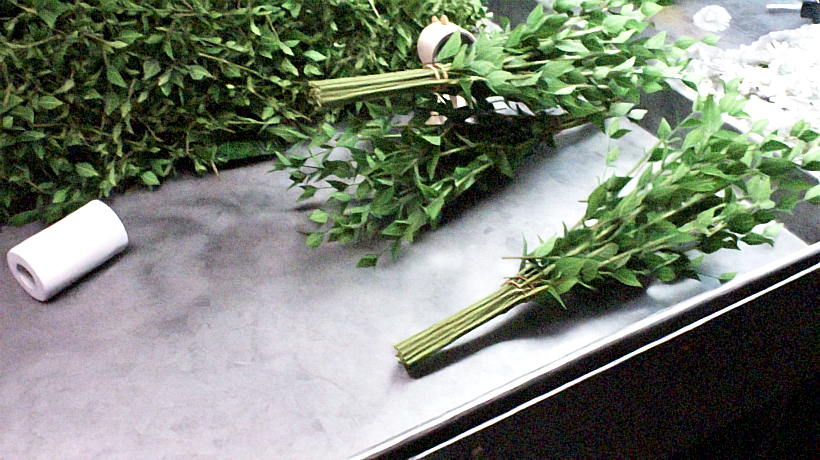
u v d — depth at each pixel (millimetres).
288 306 629
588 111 721
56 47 630
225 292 638
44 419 541
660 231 584
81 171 693
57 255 606
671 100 798
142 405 553
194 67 687
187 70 689
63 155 690
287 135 627
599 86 699
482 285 654
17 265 612
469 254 682
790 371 693
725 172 623
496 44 648
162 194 730
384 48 781
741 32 1176
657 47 707
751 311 594
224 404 556
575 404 533
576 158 795
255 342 599
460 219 717
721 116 691
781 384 698
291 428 542
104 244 633
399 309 630
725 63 978
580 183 764
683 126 683
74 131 669
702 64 988
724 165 643
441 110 669
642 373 558
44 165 692
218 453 526
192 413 549
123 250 671
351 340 604
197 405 554
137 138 716
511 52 645
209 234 690
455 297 643
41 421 540
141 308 622
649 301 646
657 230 585
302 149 791
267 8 708
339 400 561
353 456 457
